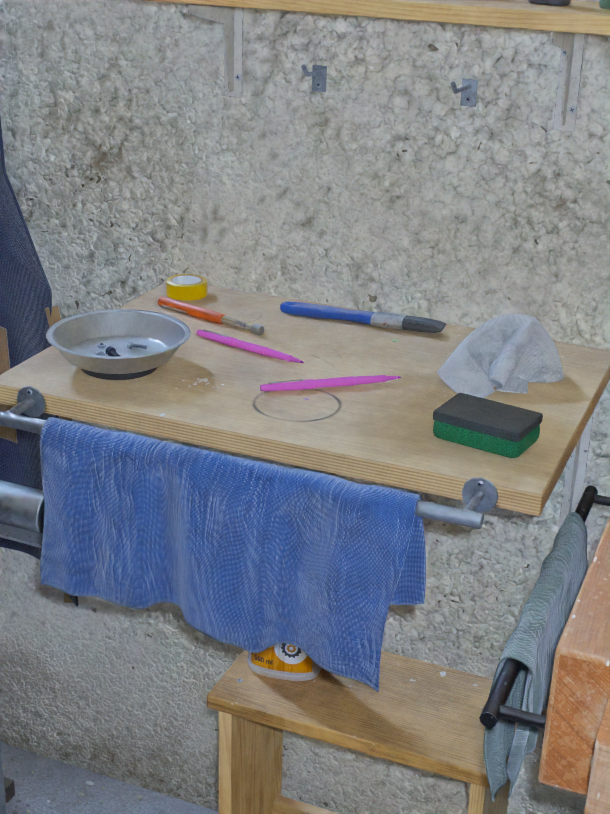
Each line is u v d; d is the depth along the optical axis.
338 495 1.091
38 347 1.702
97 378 1.302
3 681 2.027
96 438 1.177
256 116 1.496
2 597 1.957
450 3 1.219
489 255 1.449
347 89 1.444
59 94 1.592
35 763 2.035
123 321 1.381
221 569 1.159
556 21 1.180
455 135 1.412
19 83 1.607
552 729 0.895
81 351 1.331
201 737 1.900
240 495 1.130
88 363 1.269
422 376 1.335
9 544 1.869
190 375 1.317
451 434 1.172
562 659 0.871
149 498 1.176
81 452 1.181
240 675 1.571
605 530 1.032
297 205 1.524
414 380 1.324
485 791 1.428
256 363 1.355
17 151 1.645
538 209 1.406
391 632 1.694
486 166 1.411
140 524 1.185
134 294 1.662
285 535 1.142
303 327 1.466
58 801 1.954
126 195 1.608
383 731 1.476
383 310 1.528
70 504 1.207
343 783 1.824
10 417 1.217
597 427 1.474
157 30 1.510
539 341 1.321
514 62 1.361
